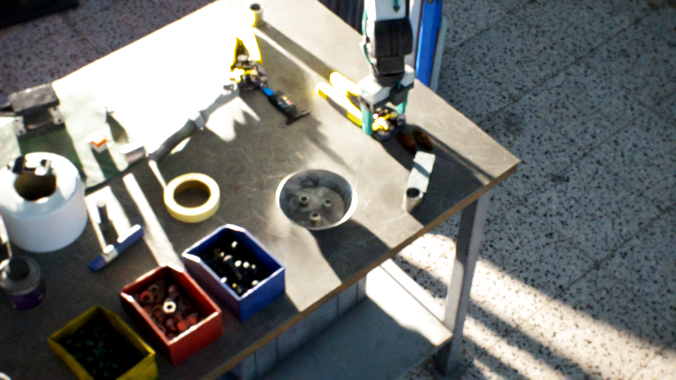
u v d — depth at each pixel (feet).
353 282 6.774
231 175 7.192
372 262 6.767
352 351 8.726
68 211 6.609
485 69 11.877
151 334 6.271
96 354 6.215
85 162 7.229
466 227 7.850
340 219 6.911
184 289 6.523
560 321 9.799
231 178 7.176
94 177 7.145
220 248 6.712
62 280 6.620
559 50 12.103
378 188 7.152
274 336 6.500
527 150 11.125
